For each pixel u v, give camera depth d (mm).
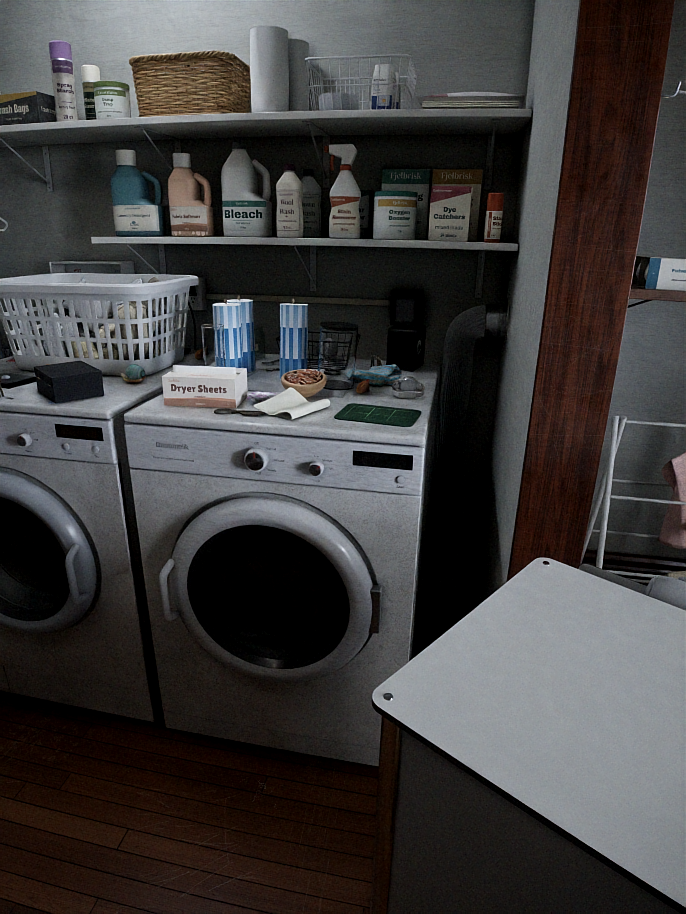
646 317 1875
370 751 1542
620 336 1019
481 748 603
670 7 834
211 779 1544
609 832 512
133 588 1512
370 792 1518
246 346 1687
